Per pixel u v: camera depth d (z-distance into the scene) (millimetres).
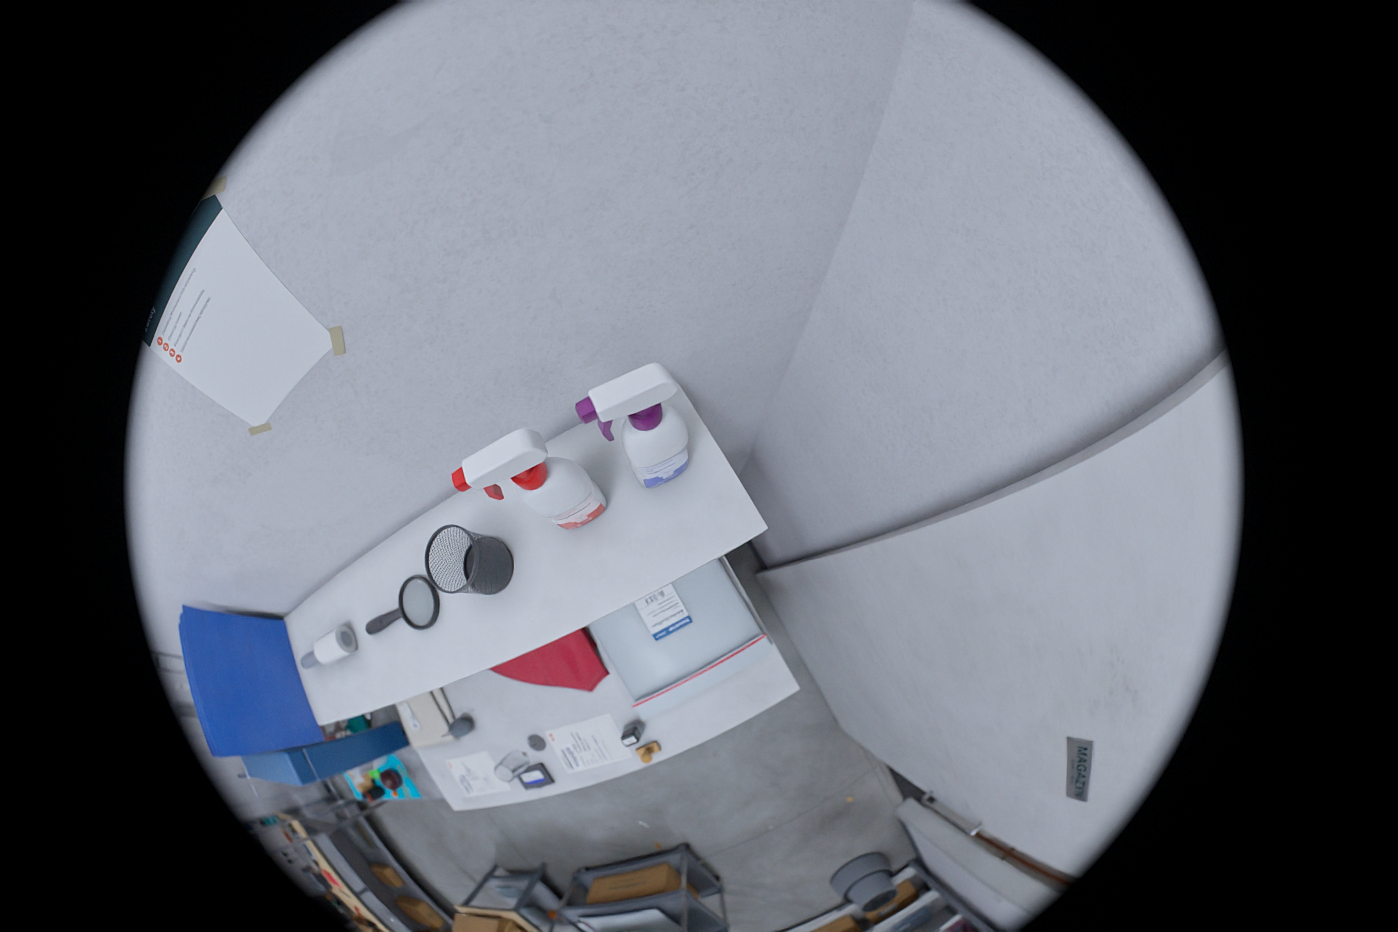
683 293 375
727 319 461
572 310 319
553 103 120
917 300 332
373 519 395
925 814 1031
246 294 69
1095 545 165
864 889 824
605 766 727
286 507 242
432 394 301
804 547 1106
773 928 892
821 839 1226
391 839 962
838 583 836
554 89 110
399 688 363
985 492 359
